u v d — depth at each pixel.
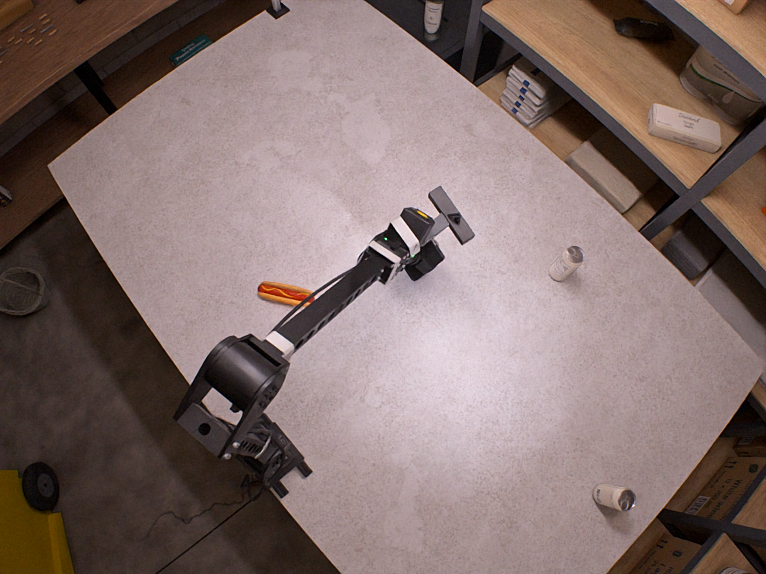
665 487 1.031
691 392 1.099
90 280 2.001
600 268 1.201
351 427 1.089
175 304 1.182
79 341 1.916
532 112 1.501
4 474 1.470
